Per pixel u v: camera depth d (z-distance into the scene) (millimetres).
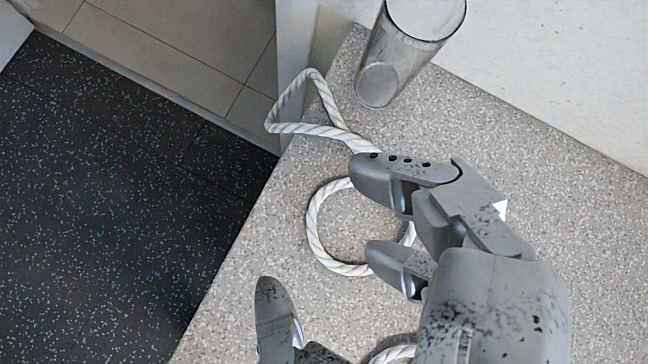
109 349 1193
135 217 1255
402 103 436
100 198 1253
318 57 569
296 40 522
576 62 347
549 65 366
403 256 209
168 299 1230
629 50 310
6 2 1165
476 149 436
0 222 1214
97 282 1217
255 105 1344
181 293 1236
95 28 1328
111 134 1284
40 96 1279
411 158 177
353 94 432
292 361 137
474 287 111
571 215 436
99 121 1286
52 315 1191
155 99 1314
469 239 134
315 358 137
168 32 1351
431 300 115
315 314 395
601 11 290
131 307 1216
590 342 418
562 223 434
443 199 149
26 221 1222
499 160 437
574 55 341
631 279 432
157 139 1296
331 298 399
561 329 104
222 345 383
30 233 1218
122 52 1326
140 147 1287
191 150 1302
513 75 403
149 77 1323
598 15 295
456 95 443
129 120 1296
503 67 399
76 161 1262
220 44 1363
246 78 1355
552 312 103
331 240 407
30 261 1207
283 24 503
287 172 413
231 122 1326
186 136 1307
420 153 430
